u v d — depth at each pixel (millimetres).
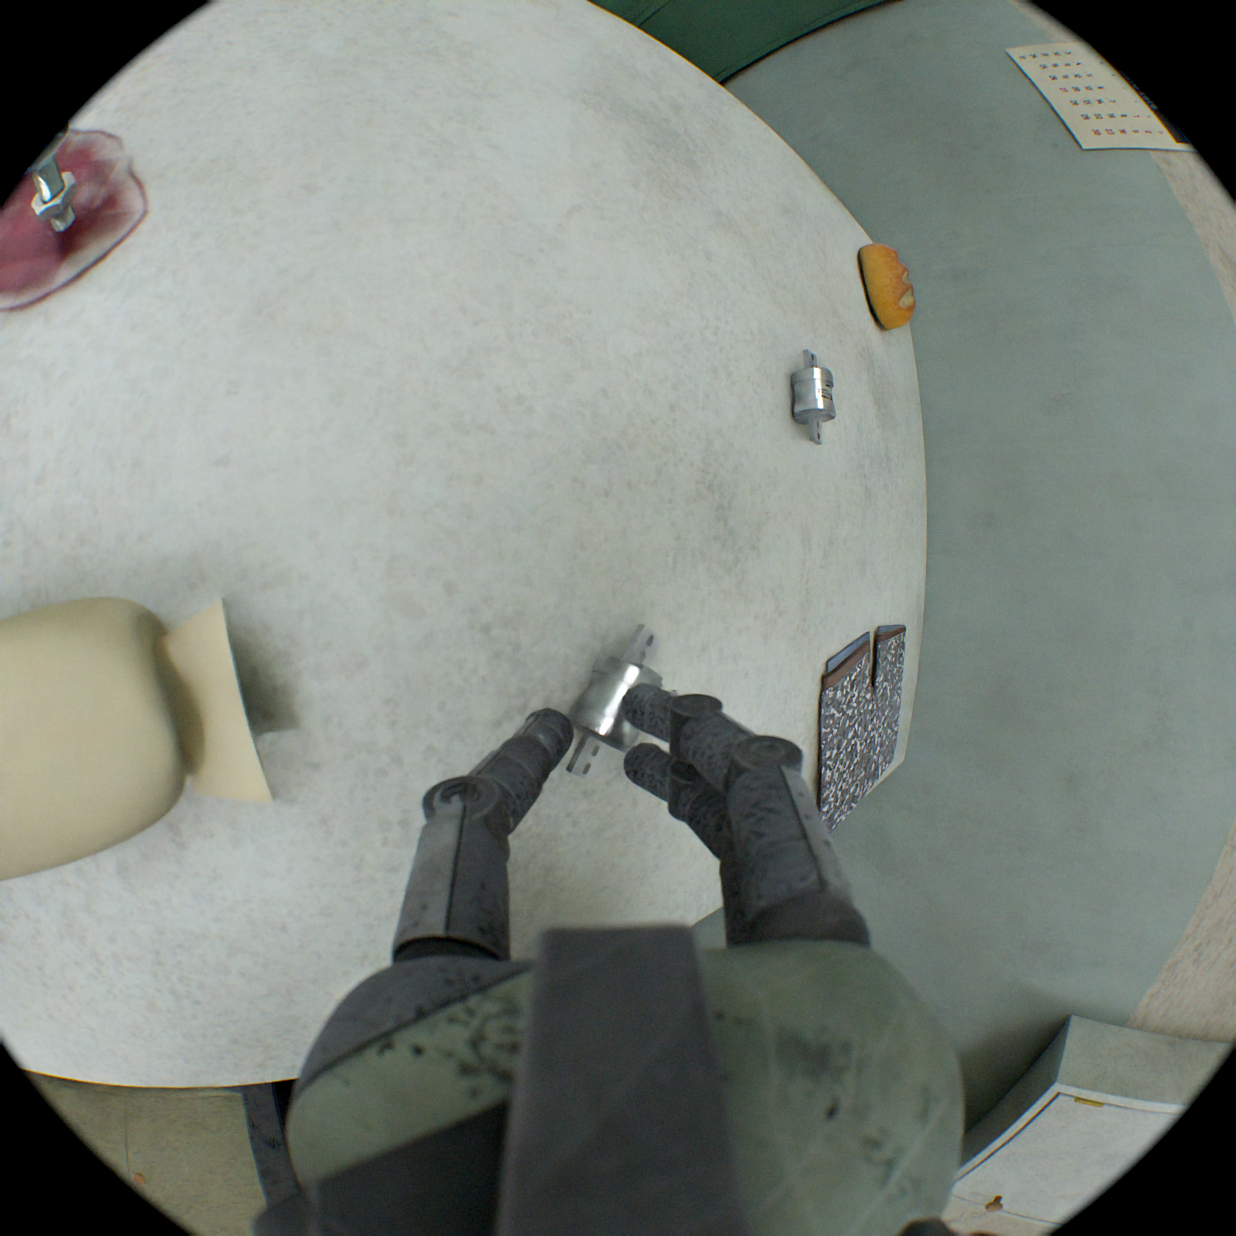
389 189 107
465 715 157
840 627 339
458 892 71
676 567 216
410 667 143
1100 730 331
